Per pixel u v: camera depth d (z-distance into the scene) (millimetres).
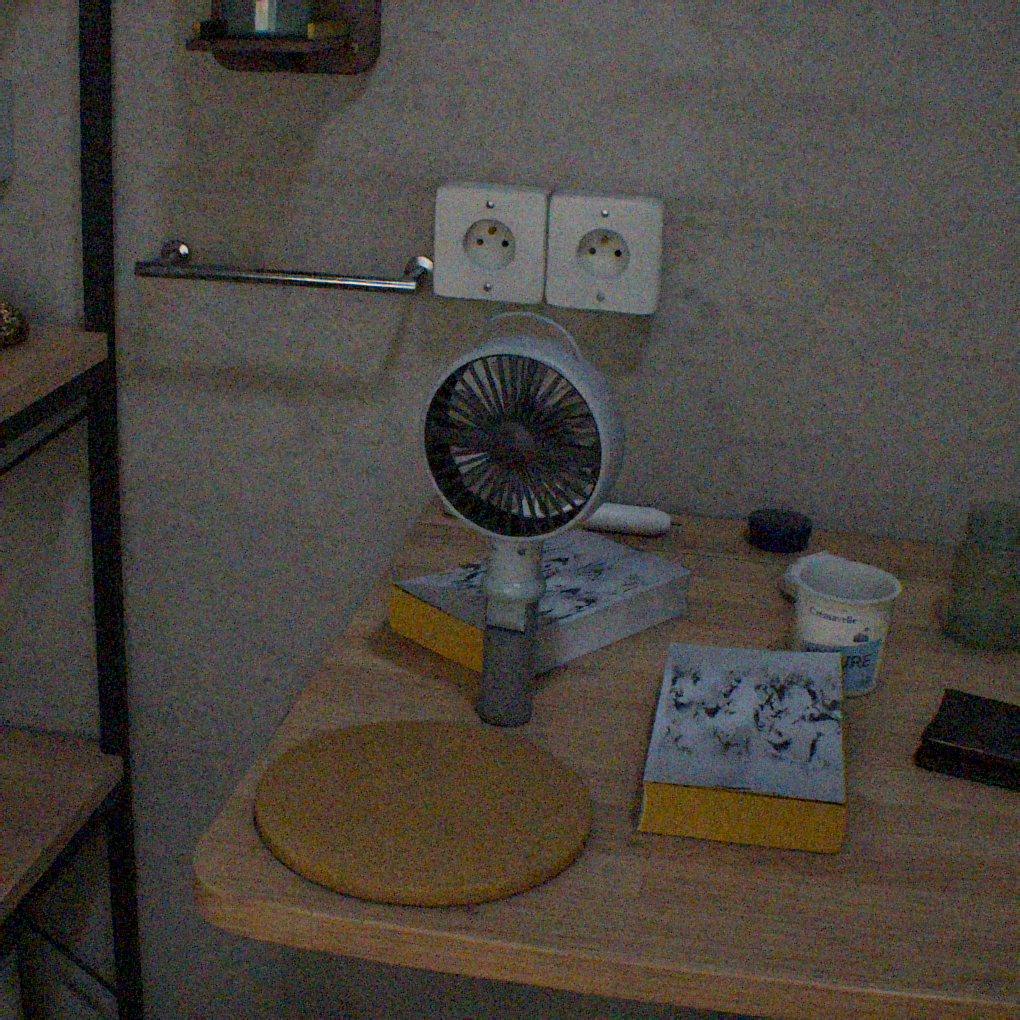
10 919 1217
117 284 1296
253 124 1217
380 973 1464
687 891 738
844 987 663
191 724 1423
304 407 1289
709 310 1171
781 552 1151
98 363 1272
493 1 1133
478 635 953
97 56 1198
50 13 1228
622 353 1202
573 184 1166
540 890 741
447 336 1235
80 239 1290
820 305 1145
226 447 1320
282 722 898
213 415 1313
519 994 1431
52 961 1571
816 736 821
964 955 679
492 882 728
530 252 1157
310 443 1298
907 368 1142
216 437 1319
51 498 1382
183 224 1262
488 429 837
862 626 909
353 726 872
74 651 1431
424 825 775
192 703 1415
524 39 1138
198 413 1316
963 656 983
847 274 1131
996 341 1115
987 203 1082
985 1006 647
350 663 971
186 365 1304
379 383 1264
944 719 855
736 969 679
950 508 1169
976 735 836
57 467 1370
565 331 816
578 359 817
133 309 1299
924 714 908
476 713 911
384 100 1183
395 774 822
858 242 1121
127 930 1488
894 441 1164
